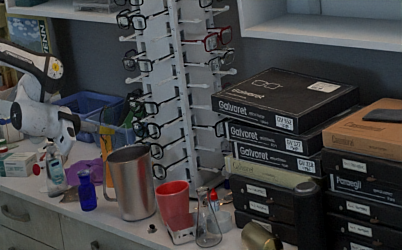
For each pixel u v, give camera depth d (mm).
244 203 2800
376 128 2472
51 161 3314
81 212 3170
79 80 4152
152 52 3085
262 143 2700
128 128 3735
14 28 4176
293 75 2882
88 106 4077
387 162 2371
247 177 2789
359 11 2853
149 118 3177
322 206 2581
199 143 3113
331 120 2664
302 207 2485
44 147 3843
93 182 3398
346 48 2937
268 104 2686
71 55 4151
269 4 3025
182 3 3008
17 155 3632
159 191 2963
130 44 3796
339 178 2527
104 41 3931
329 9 2942
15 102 2896
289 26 2902
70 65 4177
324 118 2649
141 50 3117
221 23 3349
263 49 3220
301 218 2496
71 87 4217
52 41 4242
